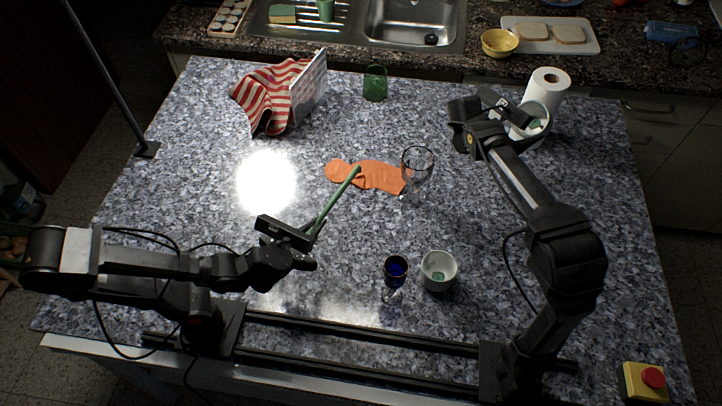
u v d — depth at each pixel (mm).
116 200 1234
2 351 1869
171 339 994
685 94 1474
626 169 1296
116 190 1254
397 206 1221
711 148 1687
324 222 1040
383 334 1000
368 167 1298
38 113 2179
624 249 1144
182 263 775
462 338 1011
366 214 1206
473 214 1206
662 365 978
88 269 676
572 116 1421
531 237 646
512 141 917
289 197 1239
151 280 831
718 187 1843
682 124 1624
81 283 692
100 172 2419
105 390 1778
